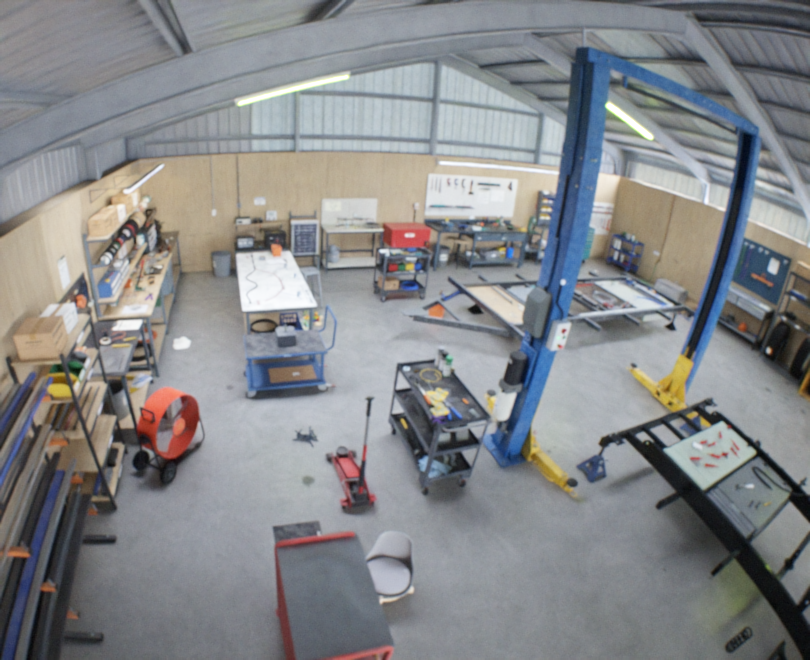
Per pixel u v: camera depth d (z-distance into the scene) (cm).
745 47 226.7
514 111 851.1
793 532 216.8
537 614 241.1
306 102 785.6
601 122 253.1
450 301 750.3
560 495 344.0
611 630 213.1
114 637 231.4
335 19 227.5
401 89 801.9
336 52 244.8
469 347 601.2
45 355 268.5
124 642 229.1
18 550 174.8
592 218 980.7
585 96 249.5
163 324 620.5
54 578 225.1
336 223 881.6
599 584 252.0
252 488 370.6
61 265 376.4
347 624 175.1
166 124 752.1
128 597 262.6
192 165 782.0
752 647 141.2
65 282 385.6
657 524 290.6
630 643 198.1
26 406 222.3
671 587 228.6
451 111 834.4
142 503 347.4
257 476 384.2
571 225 289.0
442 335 634.5
